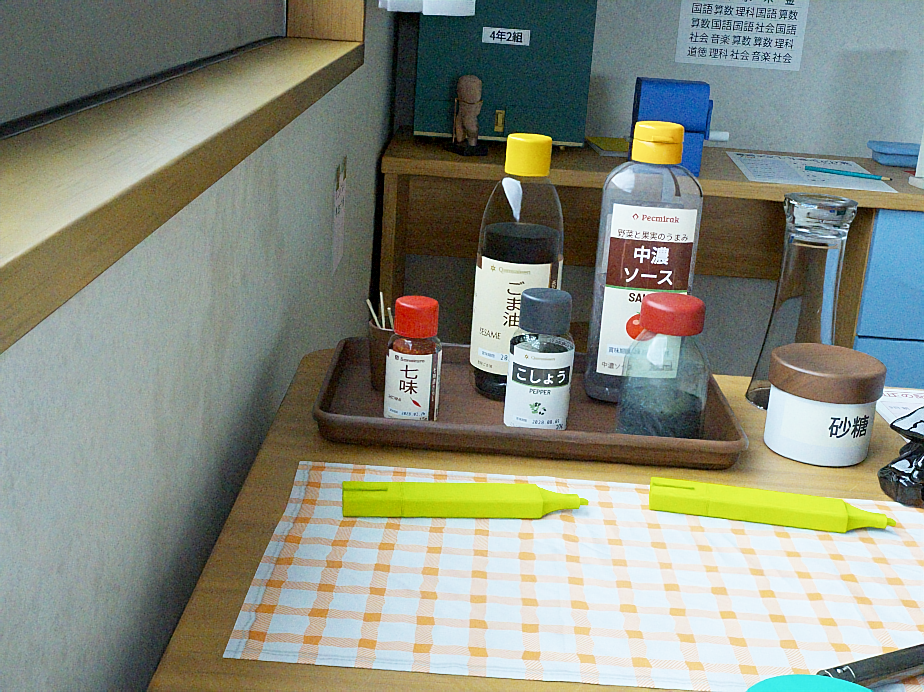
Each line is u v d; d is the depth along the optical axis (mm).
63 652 456
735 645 561
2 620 390
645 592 603
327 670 520
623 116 2103
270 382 917
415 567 612
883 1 2041
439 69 1846
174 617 643
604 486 725
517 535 654
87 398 464
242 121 671
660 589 607
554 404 770
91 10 674
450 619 566
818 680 385
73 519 457
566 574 614
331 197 1236
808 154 2092
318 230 1147
